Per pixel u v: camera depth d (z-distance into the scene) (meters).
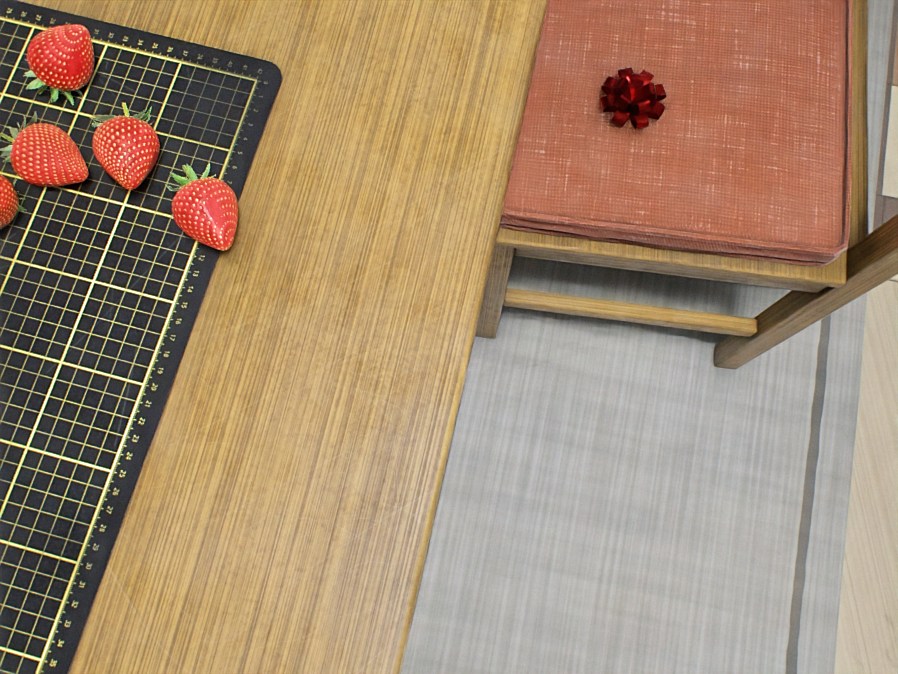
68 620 0.434
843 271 0.815
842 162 0.808
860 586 1.163
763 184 0.795
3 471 0.454
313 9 0.533
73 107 0.512
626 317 1.071
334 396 0.467
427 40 0.527
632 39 0.838
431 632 1.142
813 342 1.250
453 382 0.469
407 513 0.450
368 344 0.475
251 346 0.475
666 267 0.865
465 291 0.483
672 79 0.824
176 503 0.452
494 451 1.208
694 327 1.075
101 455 0.456
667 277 1.276
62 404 0.464
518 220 0.803
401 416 0.464
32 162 0.467
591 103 0.817
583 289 1.271
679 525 1.179
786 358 1.243
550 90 0.823
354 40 0.527
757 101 0.816
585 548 1.172
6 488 0.452
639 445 1.208
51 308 0.478
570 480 1.196
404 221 0.495
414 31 0.529
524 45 0.526
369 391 0.468
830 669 1.131
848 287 0.834
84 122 0.510
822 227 0.788
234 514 0.450
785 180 0.797
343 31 0.529
